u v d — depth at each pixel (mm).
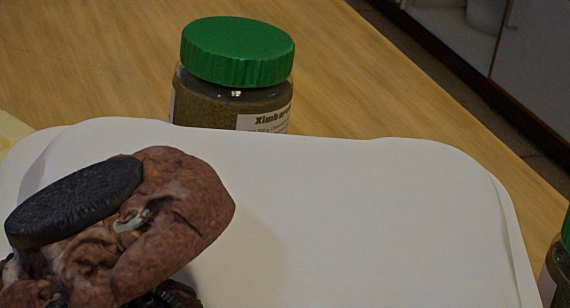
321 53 818
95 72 730
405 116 737
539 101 2604
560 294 479
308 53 815
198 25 608
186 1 878
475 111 2859
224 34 601
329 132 698
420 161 425
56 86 702
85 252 291
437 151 431
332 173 412
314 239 386
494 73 2777
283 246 381
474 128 736
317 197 401
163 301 322
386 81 788
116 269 289
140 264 288
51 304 290
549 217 638
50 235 300
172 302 321
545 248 605
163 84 728
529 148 2701
